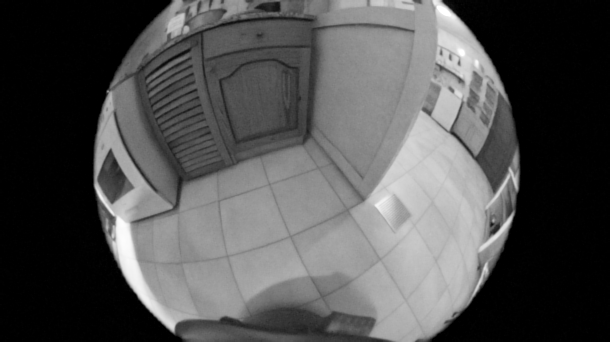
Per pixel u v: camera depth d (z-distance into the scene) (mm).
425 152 1097
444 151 1186
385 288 375
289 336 74
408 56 246
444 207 647
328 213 657
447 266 333
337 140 802
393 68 324
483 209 504
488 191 672
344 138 733
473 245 309
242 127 679
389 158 479
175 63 257
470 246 326
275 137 828
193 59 305
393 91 370
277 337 69
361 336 67
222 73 434
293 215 641
